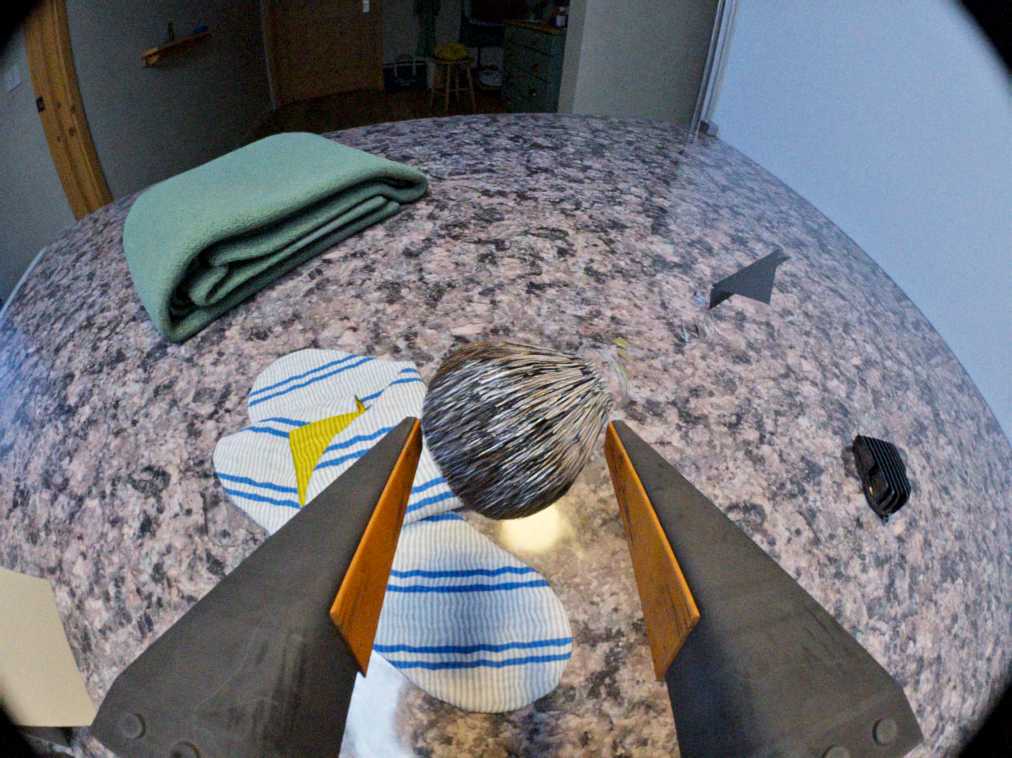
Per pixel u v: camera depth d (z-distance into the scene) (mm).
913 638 141
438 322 294
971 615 134
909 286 396
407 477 110
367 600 72
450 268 334
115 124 874
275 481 203
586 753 133
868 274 418
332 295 309
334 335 282
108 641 129
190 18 1222
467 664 158
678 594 63
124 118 924
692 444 241
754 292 148
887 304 378
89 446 204
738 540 70
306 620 54
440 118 600
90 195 831
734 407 261
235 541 186
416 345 280
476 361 111
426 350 277
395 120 2737
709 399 264
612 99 1193
